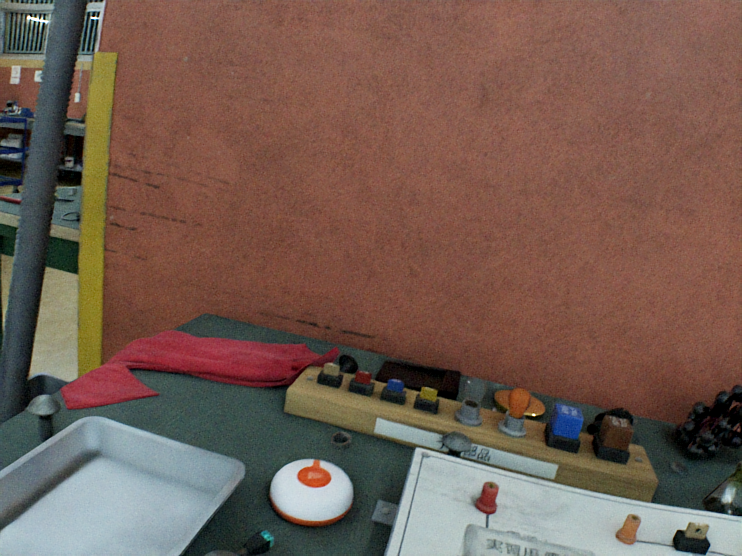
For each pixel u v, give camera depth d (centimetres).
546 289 76.6
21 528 36.3
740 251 69.5
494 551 30.9
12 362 108.8
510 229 75.9
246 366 66.0
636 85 68.3
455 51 72.5
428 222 78.3
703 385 74.4
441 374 75.0
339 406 59.7
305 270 84.2
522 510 43.7
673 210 70.6
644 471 55.2
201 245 87.3
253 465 51.1
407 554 36.9
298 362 71.1
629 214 72.0
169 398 60.4
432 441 58.0
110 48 83.5
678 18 65.0
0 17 704.1
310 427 59.3
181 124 83.6
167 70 82.2
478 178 75.4
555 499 45.9
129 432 47.9
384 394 61.6
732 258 70.0
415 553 37.1
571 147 71.9
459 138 74.8
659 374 75.6
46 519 38.0
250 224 84.6
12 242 146.3
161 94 83.2
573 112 70.9
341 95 77.2
